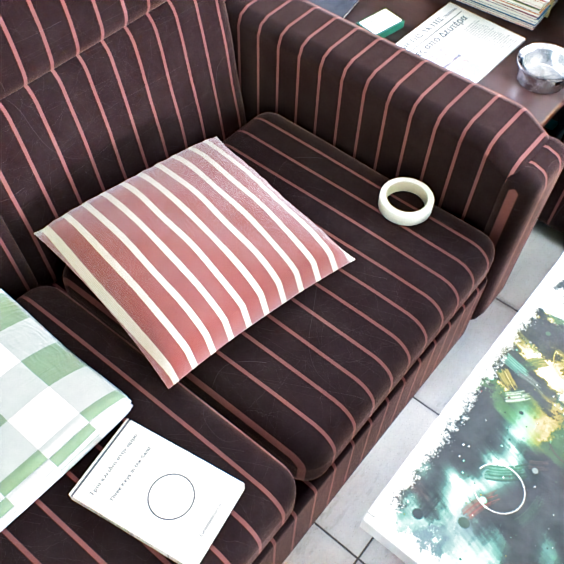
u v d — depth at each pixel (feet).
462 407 3.179
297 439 3.504
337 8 5.365
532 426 3.142
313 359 3.743
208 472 3.289
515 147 4.095
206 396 3.734
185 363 3.464
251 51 4.837
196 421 3.519
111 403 3.408
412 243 4.231
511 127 4.128
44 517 3.221
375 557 4.385
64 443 3.273
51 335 3.674
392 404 4.270
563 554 2.833
